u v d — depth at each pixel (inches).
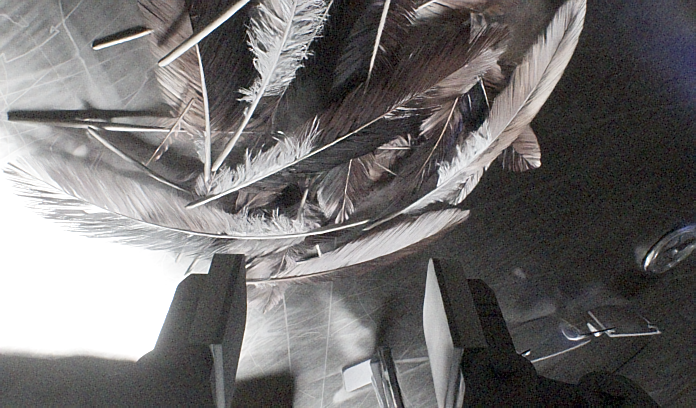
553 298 16.60
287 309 12.31
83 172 8.14
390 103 9.06
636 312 19.41
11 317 9.68
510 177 12.68
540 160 12.75
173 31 7.61
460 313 5.58
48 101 7.88
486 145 10.98
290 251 10.84
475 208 12.83
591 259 16.16
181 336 5.37
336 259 10.97
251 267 11.18
